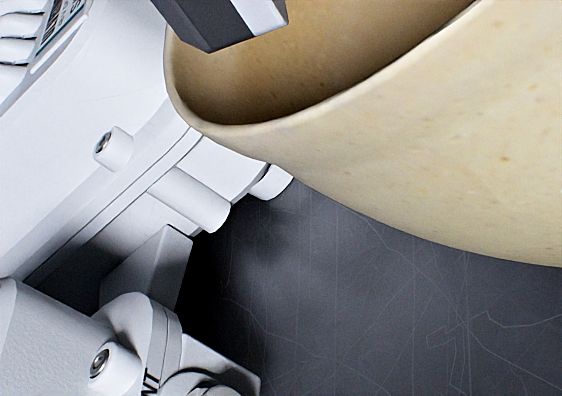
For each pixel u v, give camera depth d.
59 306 0.342
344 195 0.220
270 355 0.390
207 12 0.116
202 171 0.431
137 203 0.442
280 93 0.270
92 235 0.439
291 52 0.282
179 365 0.341
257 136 0.202
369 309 0.361
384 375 0.339
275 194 0.441
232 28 0.118
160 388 0.330
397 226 0.228
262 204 0.448
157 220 0.447
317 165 0.207
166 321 0.347
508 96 0.180
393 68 0.177
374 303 0.361
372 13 0.300
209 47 0.120
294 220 0.423
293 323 0.389
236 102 0.253
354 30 0.296
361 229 0.387
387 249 0.370
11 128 0.424
